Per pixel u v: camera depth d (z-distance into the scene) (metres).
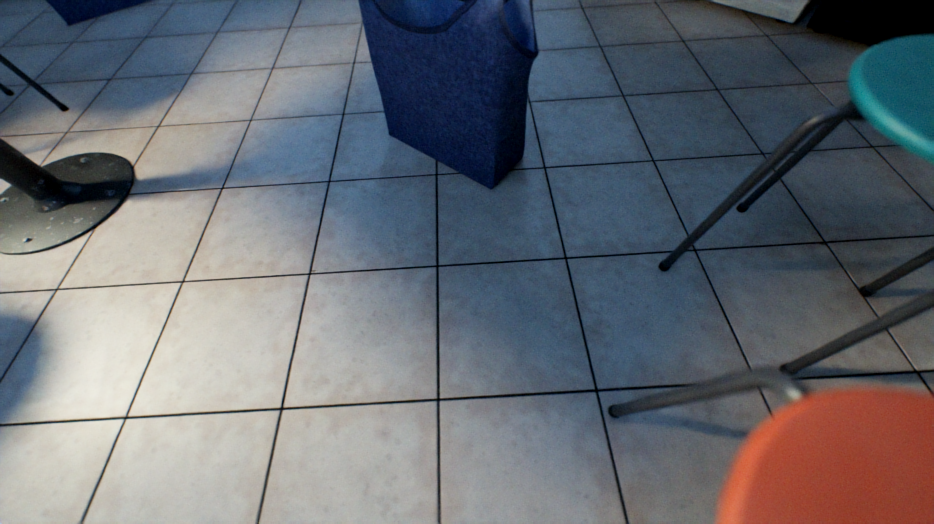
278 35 1.475
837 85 1.158
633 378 0.704
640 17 1.434
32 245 0.930
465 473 0.630
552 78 1.240
